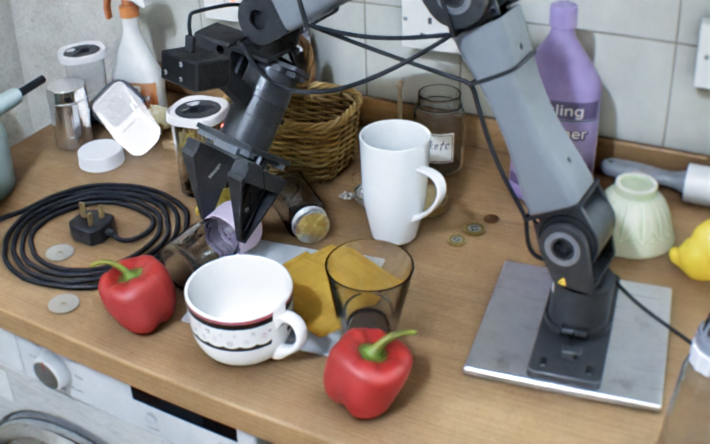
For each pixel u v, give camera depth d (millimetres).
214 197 1040
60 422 1137
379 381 730
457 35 769
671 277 904
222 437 920
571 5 986
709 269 873
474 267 970
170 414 955
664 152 1078
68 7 1617
